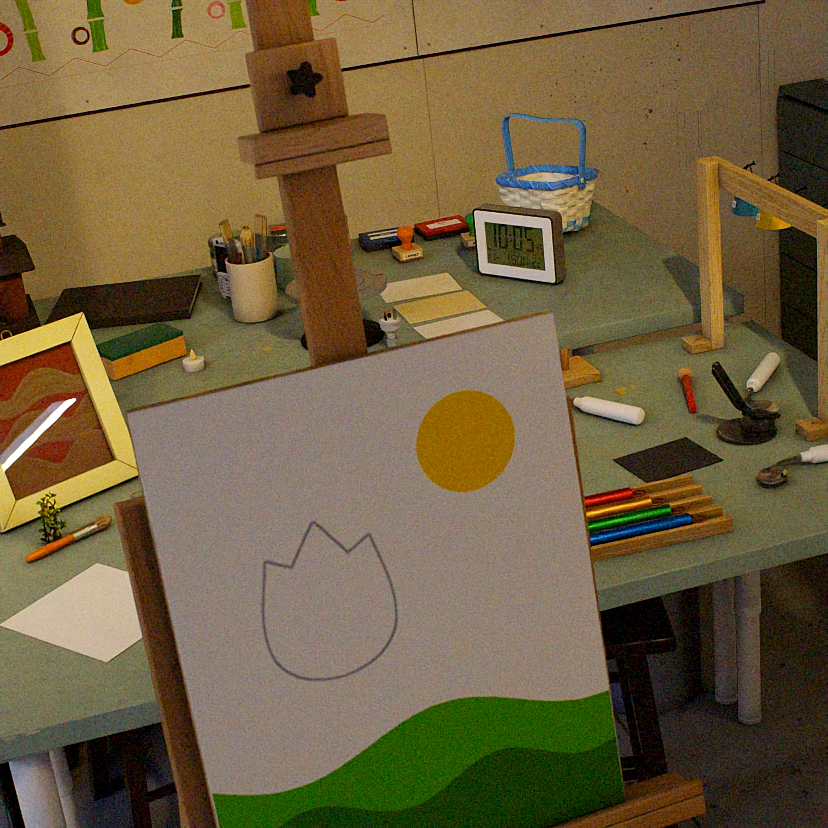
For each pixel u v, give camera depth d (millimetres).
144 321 3090
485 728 1548
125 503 1452
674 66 4354
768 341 2807
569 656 1565
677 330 4652
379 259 3298
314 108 1389
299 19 1384
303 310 1447
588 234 3305
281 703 1475
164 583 1420
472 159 4284
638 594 2127
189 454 1406
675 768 3080
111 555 2333
